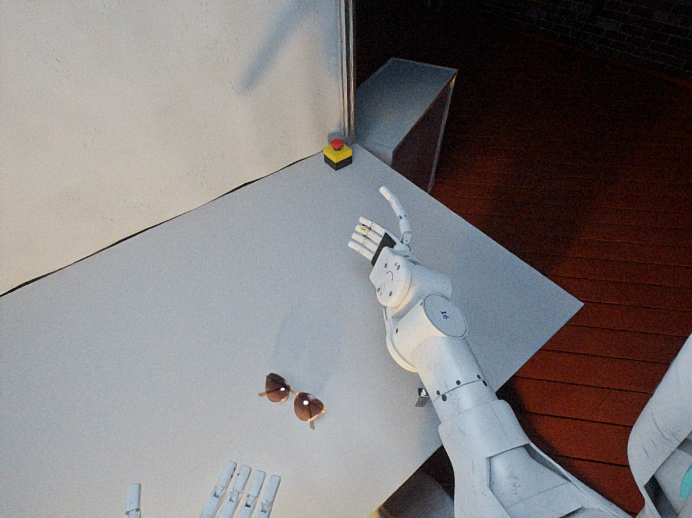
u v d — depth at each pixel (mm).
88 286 843
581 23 3386
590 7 3270
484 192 2200
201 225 965
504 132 2626
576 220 2021
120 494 570
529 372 1467
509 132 2624
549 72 3241
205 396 667
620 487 1203
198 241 926
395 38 3891
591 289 1718
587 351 1517
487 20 4070
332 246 901
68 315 792
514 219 2041
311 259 875
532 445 371
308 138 1108
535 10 3650
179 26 722
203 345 735
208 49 779
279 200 1021
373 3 4718
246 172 1054
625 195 2143
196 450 608
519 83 3121
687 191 2150
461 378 406
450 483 1232
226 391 672
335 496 560
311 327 754
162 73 754
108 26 650
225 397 665
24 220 764
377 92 1494
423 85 1522
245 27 796
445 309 475
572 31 3477
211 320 772
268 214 985
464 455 367
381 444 606
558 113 2776
